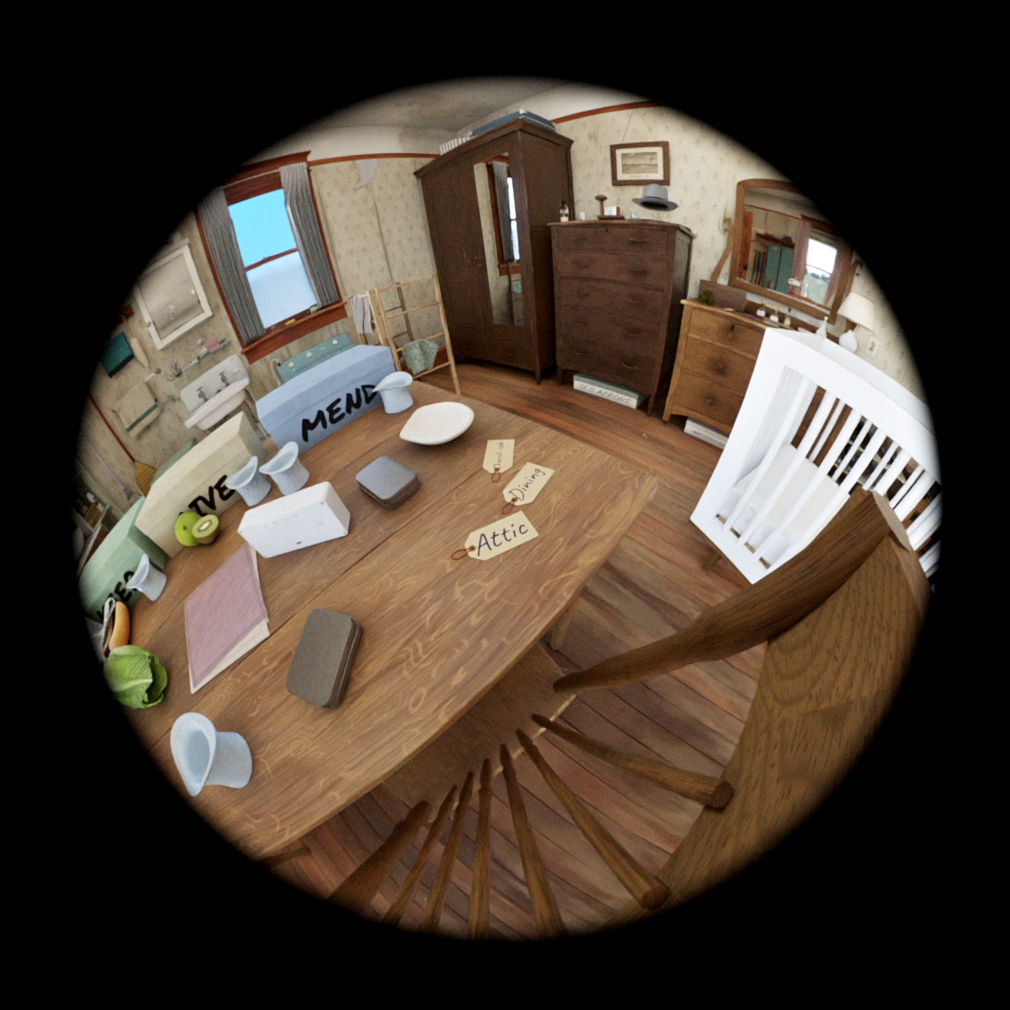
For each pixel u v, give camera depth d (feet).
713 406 4.442
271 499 1.327
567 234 4.111
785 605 0.249
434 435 1.434
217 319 3.545
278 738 0.538
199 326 3.276
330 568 0.978
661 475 4.572
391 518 1.123
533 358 6.744
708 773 1.674
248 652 0.732
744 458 2.152
